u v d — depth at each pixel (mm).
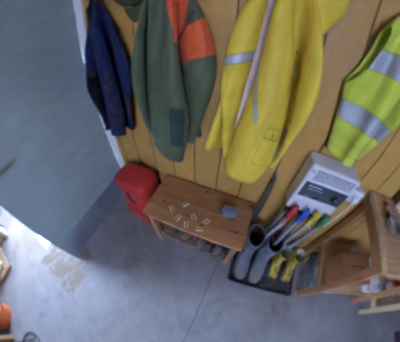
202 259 1189
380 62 227
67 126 766
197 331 832
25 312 627
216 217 942
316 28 235
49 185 745
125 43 559
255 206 1051
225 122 547
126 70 595
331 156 594
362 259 693
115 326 793
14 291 705
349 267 678
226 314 916
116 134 778
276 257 1068
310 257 1165
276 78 367
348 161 469
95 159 1072
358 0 165
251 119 470
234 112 524
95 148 1042
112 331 762
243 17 298
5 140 417
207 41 423
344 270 672
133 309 902
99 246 1192
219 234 874
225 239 855
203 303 970
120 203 1488
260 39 332
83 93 785
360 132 393
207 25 392
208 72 499
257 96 423
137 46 408
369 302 765
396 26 127
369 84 295
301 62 344
